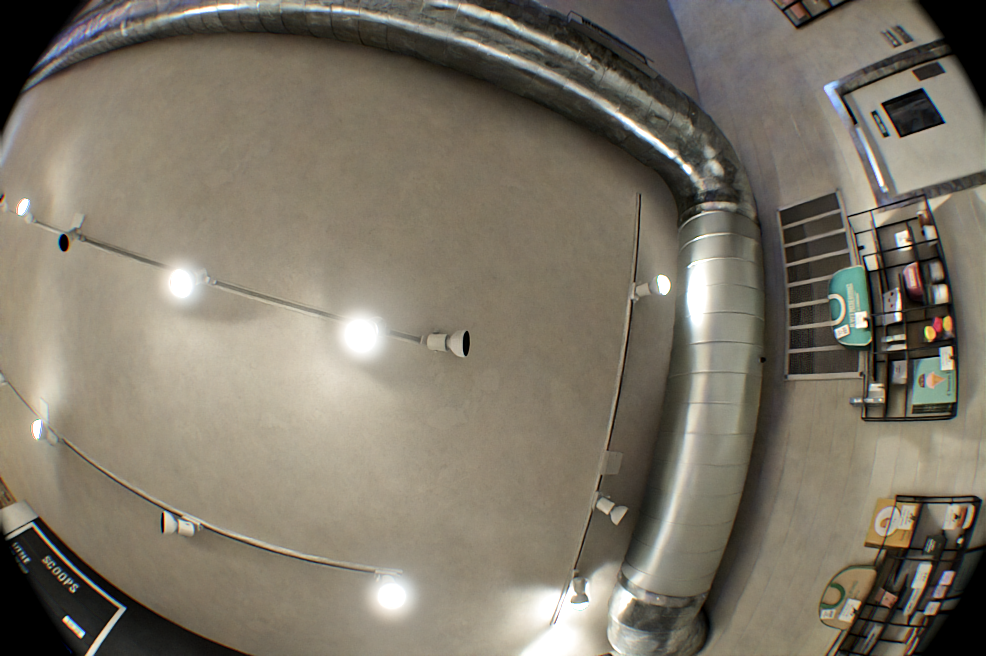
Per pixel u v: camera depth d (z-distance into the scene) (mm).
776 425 1334
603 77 1168
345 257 1156
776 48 1352
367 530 1079
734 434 1162
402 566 1104
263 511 937
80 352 617
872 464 727
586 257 1547
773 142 1556
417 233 1265
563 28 1038
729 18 1790
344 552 1031
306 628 893
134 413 748
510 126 1474
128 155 730
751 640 841
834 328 1025
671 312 1739
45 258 457
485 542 1240
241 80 981
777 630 749
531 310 1412
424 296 1254
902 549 330
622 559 1491
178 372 865
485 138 1416
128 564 551
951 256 390
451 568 1174
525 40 1053
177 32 637
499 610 1221
